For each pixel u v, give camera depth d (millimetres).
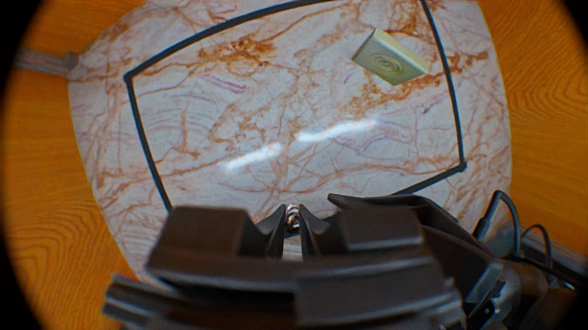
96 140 343
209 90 352
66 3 146
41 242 176
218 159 378
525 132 363
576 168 209
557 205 275
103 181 363
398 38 356
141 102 342
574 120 195
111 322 262
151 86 338
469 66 376
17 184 147
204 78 347
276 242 87
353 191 409
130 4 273
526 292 65
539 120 304
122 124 345
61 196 261
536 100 297
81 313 199
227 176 385
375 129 389
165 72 336
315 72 361
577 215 206
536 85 282
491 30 350
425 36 357
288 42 346
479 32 358
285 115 372
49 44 188
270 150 382
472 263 56
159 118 352
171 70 336
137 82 332
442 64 371
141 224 390
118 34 301
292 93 366
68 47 245
